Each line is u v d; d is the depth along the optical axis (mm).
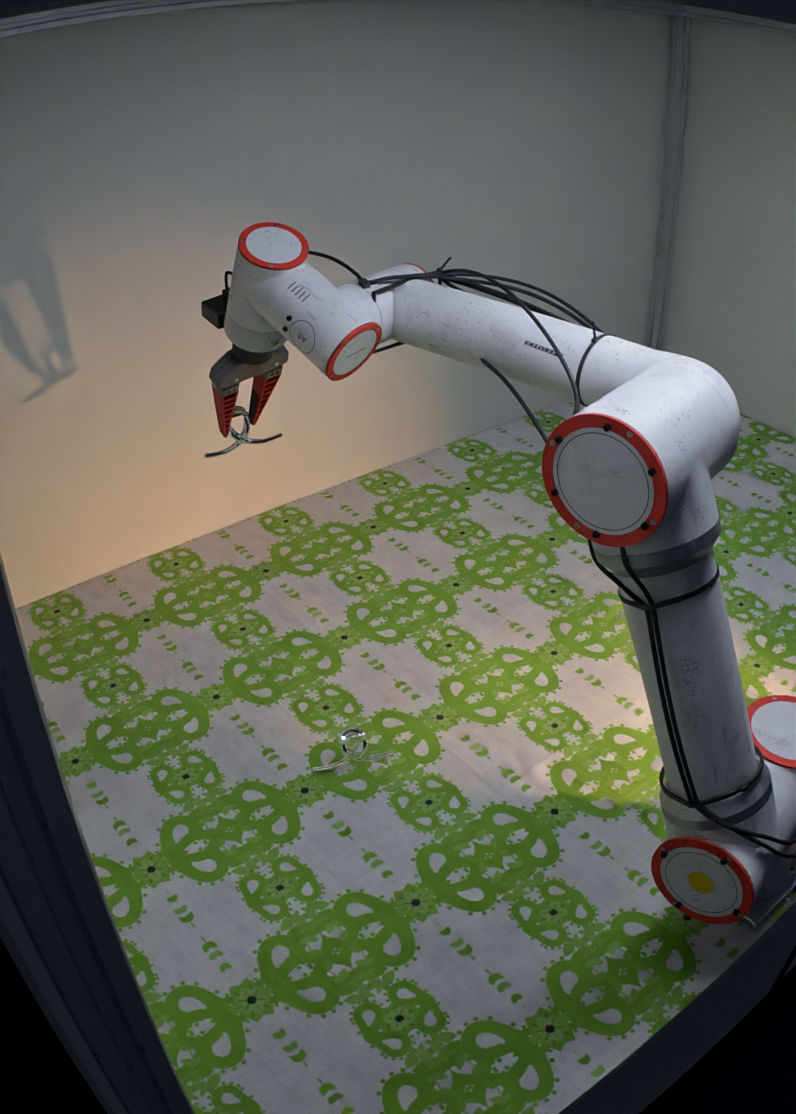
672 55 1895
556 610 1544
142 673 1406
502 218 1824
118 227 1350
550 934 1037
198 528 1706
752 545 1708
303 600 1562
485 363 1008
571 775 1246
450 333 1024
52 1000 307
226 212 1454
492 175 1757
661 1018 935
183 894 1077
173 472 1619
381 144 1571
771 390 2085
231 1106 848
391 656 1448
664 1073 1514
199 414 1600
